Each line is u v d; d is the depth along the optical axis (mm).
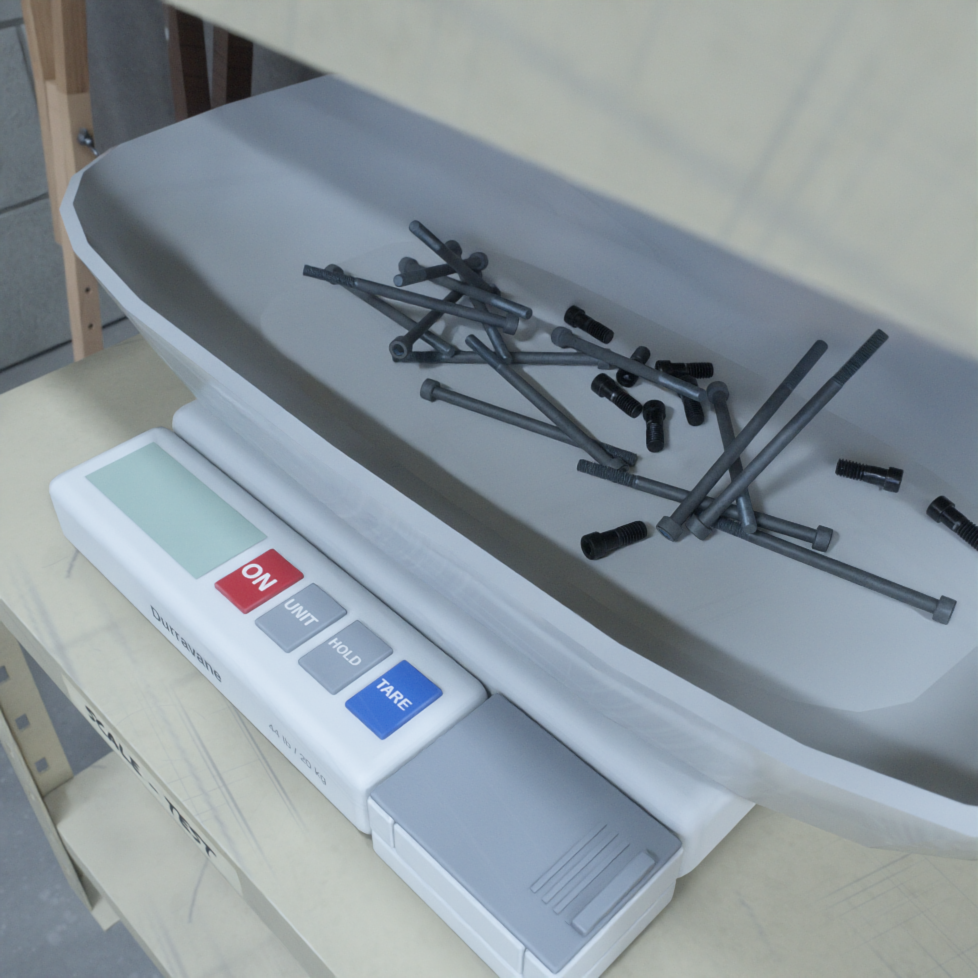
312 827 419
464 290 557
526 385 499
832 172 97
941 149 89
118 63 1199
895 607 421
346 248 619
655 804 375
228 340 544
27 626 493
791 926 391
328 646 424
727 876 405
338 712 404
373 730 396
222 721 455
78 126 995
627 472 474
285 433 398
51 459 580
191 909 742
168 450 516
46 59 989
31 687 748
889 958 382
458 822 371
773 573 434
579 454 488
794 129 97
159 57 1130
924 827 289
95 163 554
